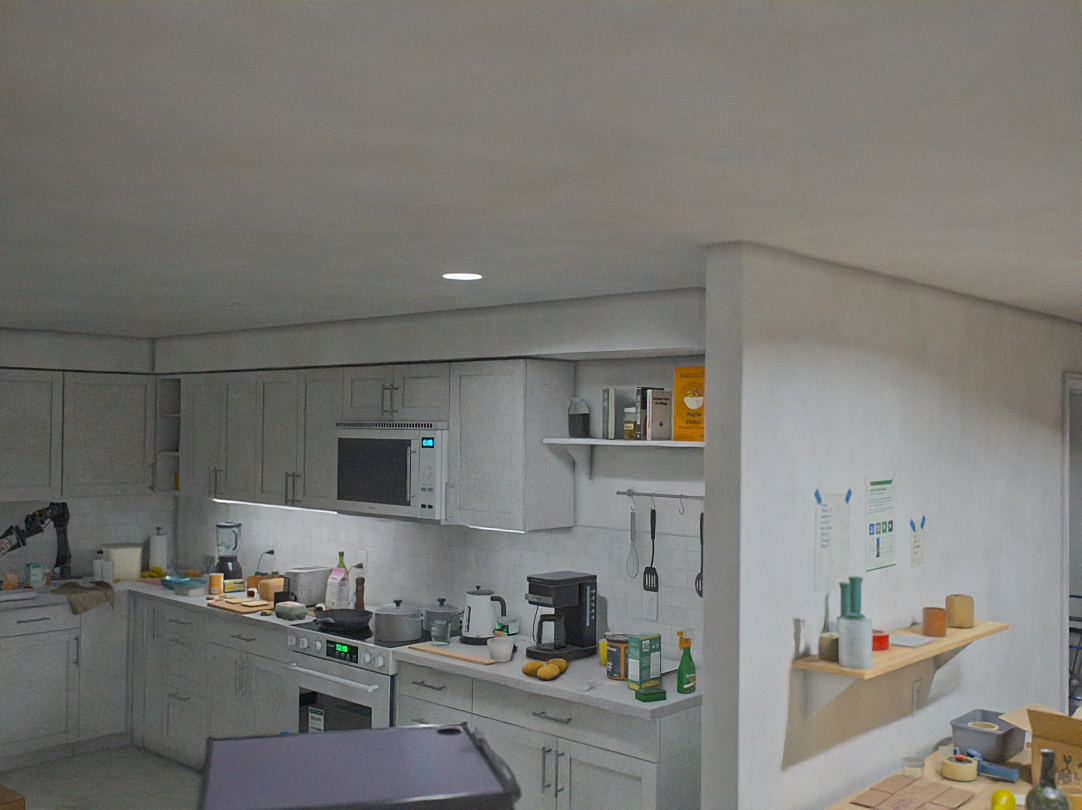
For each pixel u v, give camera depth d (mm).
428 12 1315
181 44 1437
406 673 4553
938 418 3816
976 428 4069
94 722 6025
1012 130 1803
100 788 5501
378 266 3444
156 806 5254
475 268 3464
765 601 2975
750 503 2920
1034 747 3361
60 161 2095
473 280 3752
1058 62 1468
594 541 4645
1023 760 3626
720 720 2918
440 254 3187
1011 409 4333
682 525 4350
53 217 2674
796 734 3095
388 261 3336
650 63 1491
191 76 1570
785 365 3054
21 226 2804
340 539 5846
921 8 1285
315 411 5491
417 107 1711
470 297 4254
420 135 1876
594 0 1273
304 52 1463
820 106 1681
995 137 1847
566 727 3948
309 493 5513
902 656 3148
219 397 6093
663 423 4291
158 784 5572
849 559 3331
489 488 4636
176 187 2315
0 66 1535
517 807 4117
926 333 3744
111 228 2818
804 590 3130
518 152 1985
